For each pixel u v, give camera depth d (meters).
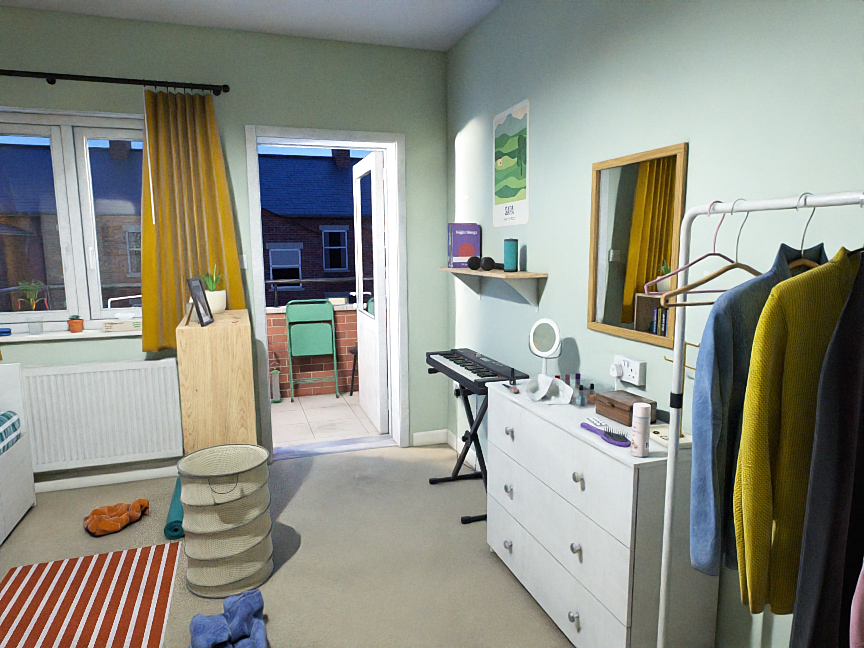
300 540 2.782
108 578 2.467
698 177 1.791
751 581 1.065
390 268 4.021
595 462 1.792
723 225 1.709
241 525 2.317
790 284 1.008
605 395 2.037
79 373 3.260
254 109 3.446
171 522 2.785
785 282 1.012
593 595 1.849
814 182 1.435
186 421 2.600
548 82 2.594
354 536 2.816
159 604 2.285
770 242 1.562
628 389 2.174
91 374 3.280
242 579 2.346
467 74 3.459
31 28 3.047
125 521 2.894
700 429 1.152
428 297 3.958
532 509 2.211
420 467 3.680
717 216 1.729
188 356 2.565
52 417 3.252
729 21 1.649
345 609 2.253
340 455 3.901
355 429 4.448
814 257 1.206
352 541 2.769
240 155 3.456
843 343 0.910
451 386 4.026
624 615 1.694
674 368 1.531
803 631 0.979
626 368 2.124
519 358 3.015
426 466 3.695
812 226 1.446
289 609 2.255
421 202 3.850
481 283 3.432
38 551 2.701
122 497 3.275
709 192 1.753
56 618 2.204
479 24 3.258
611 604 1.753
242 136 3.445
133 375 3.355
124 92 3.222
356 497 3.250
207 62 3.332
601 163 2.223
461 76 3.549
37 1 2.942
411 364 3.987
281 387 5.364
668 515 1.586
